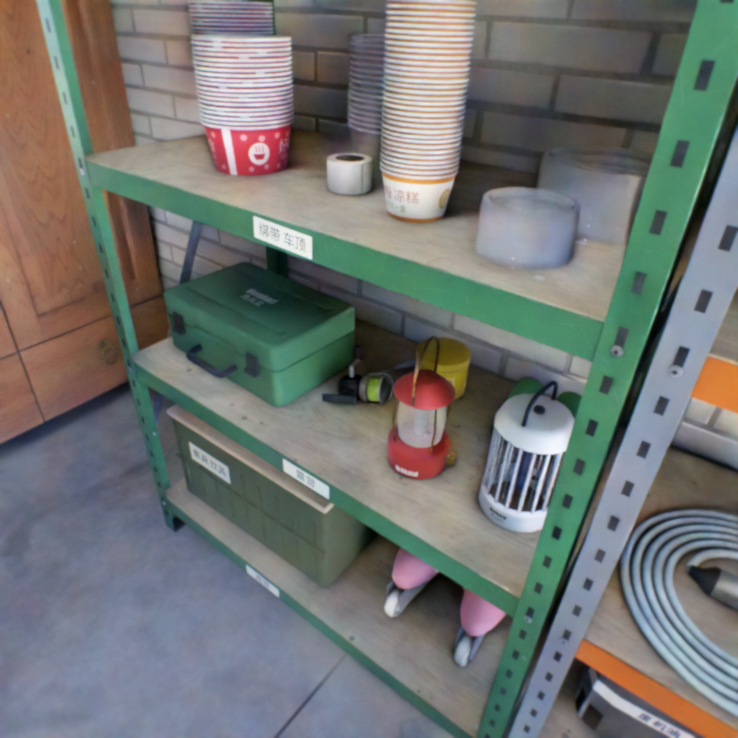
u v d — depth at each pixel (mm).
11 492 1490
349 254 622
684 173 385
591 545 578
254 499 1156
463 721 933
